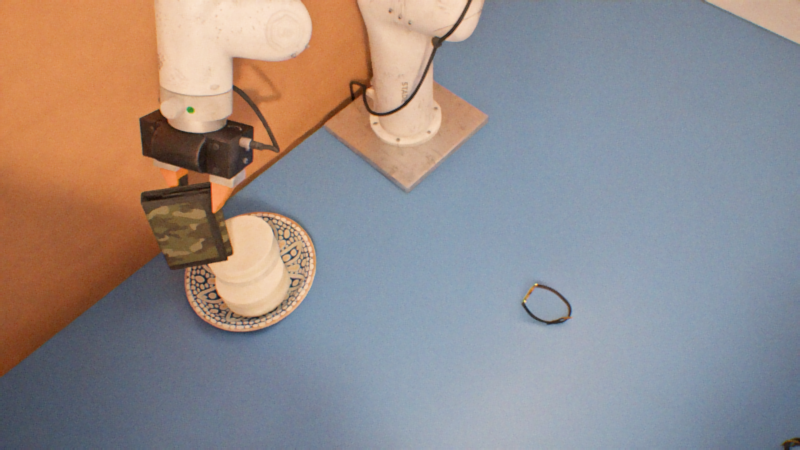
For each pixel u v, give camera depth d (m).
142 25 0.687
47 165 0.708
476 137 0.968
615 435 0.709
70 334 0.826
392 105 0.881
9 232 0.727
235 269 0.764
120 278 0.931
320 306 0.825
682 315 0.784
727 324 0.773
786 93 0.976
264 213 0.878
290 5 0.562
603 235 0.856
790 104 0.963
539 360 0.764
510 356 0.769
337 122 0.982
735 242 0.836
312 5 0.872
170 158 0.595
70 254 0.823
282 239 0.877
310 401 0.755
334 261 0.861
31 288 0.808
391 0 0.708
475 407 0.737
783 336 0.759
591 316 0.791
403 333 0.796
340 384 0.764
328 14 0.910
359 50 1.024
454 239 0.868
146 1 0.672
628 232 0.856
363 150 0.947
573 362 0.760
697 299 0.794
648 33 1.072
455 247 0.861
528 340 0.779
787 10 1.010
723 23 1.074
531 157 0.939
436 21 0.698
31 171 0.697
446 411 0.737
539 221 0.875
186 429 0.746
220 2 0.534
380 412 0.742
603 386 0.741
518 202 0.895
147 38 0.703
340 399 0.754
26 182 0.701
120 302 0.848
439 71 1.054
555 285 0.819
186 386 0.775
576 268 0.830
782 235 0.837
